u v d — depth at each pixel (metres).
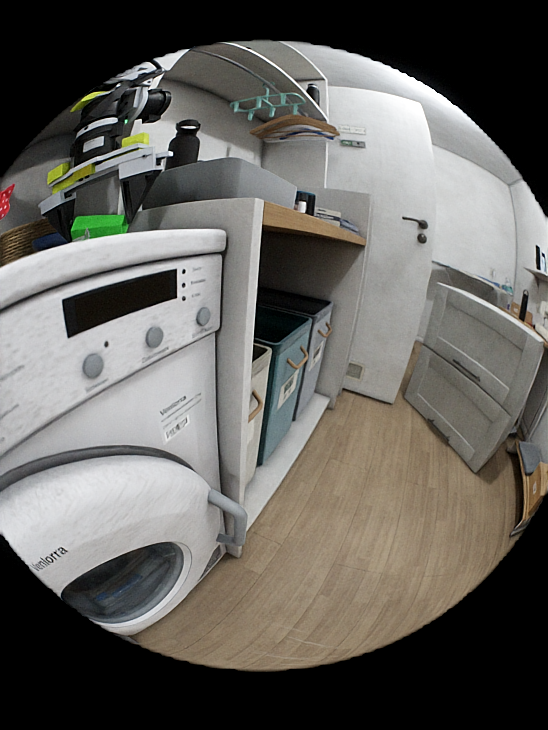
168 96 0.163
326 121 0.862
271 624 0.369
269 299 1.277
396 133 0.761
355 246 0.996
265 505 0.817
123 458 0.186
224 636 0.304
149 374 0.214
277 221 0.262
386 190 0.978
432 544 0.563
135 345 0.182
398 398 1.474
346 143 0.941
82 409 0.154
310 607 0.430
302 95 0.609
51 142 0.219
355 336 1.381
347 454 1.061
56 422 0.132
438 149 1.374
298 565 0.591
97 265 0.128
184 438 0.287
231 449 0.366
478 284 1.837
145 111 0.166
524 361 0.602
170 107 0.513
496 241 1.491
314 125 0.741
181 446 0.285
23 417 0.098
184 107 0.562
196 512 0.257
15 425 0.091
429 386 1.268
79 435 0.153
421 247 1.014
